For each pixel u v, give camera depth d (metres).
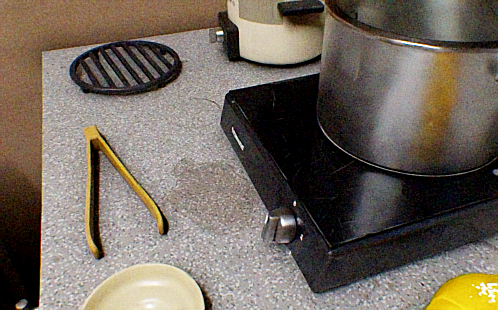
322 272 0.381
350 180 0.436
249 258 0.440
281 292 0.410
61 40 0.825
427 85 0.381
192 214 0.489
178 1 0.859
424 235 0.403
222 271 0.428
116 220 0.482
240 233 0.466
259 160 0.488
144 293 0.398
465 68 0.366
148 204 0.479
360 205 0.408
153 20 0.863
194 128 0.621
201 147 0.586
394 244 0.393
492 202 0.418
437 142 0.413
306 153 0.470
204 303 0.401
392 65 0.384
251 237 0.462
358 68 0.410
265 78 0.735
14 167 0.939
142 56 0.802
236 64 0.776
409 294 0.408
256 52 0.739
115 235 0.466
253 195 0.512
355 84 0.420
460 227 0.417
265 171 0.474
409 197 0.417
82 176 0.541
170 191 0.518
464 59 0.362
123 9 0.831
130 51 0.779
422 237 0.404
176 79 0.734
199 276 0.424
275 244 0.454
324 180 0.436
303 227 0.404
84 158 0.569
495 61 0.364
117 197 0.511
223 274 0.426
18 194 0.980
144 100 0.681
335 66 0.439
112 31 0.847
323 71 0.473
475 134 0.411
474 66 0.365
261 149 0.486
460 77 0.371
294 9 0.654
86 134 0.572
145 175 0.541
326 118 0.483
